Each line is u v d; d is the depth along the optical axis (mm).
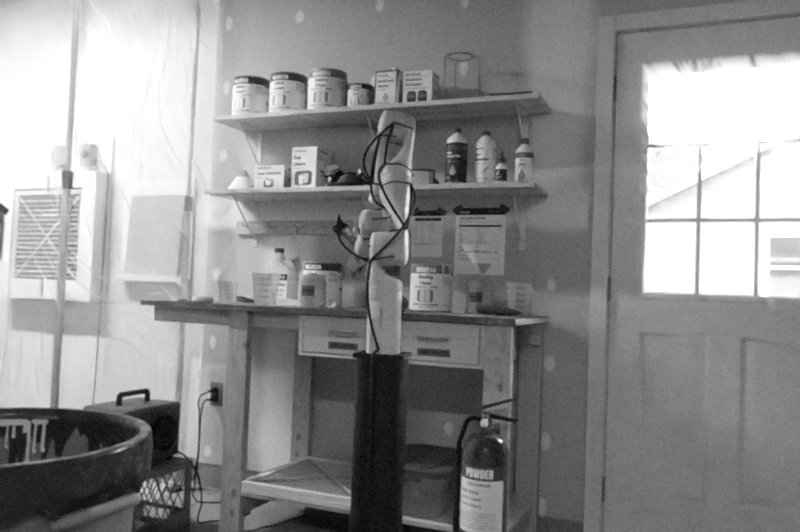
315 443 3249
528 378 2813
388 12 3213
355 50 3268
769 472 2549
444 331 2429
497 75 3004
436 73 3110
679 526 2651
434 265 2825
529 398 2808
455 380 3009
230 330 2763
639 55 2787
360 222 2280
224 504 2735
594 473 2759
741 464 2590
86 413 1525
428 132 3111
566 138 2879
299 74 3199
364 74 3245
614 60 2822
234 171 3492
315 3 3362
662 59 2754
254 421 3378
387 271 3147
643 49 2783
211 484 3461
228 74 3534
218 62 3561
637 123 2778
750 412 2583
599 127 2816
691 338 2674
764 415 2564
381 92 3051
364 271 3196
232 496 2723
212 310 2846
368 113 3027
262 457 3351
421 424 3058
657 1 2771
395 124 2124
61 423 1530
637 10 2798
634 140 2779
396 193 2009
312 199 3274
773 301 2562
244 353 2733
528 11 2966
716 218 2661
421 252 3095
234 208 3480
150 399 2877
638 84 2783
